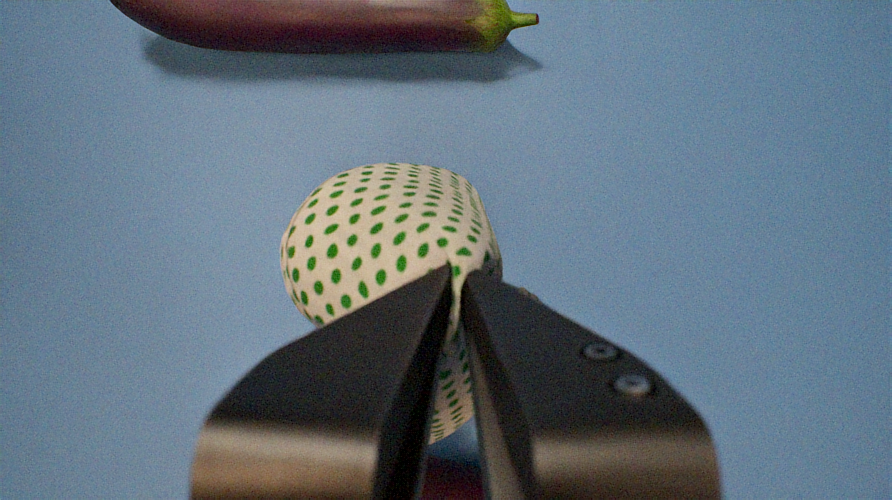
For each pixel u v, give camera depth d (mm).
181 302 357
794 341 349
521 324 104
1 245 365
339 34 353
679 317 353
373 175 194
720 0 390
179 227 366
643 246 360
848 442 338
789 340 349
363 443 71
